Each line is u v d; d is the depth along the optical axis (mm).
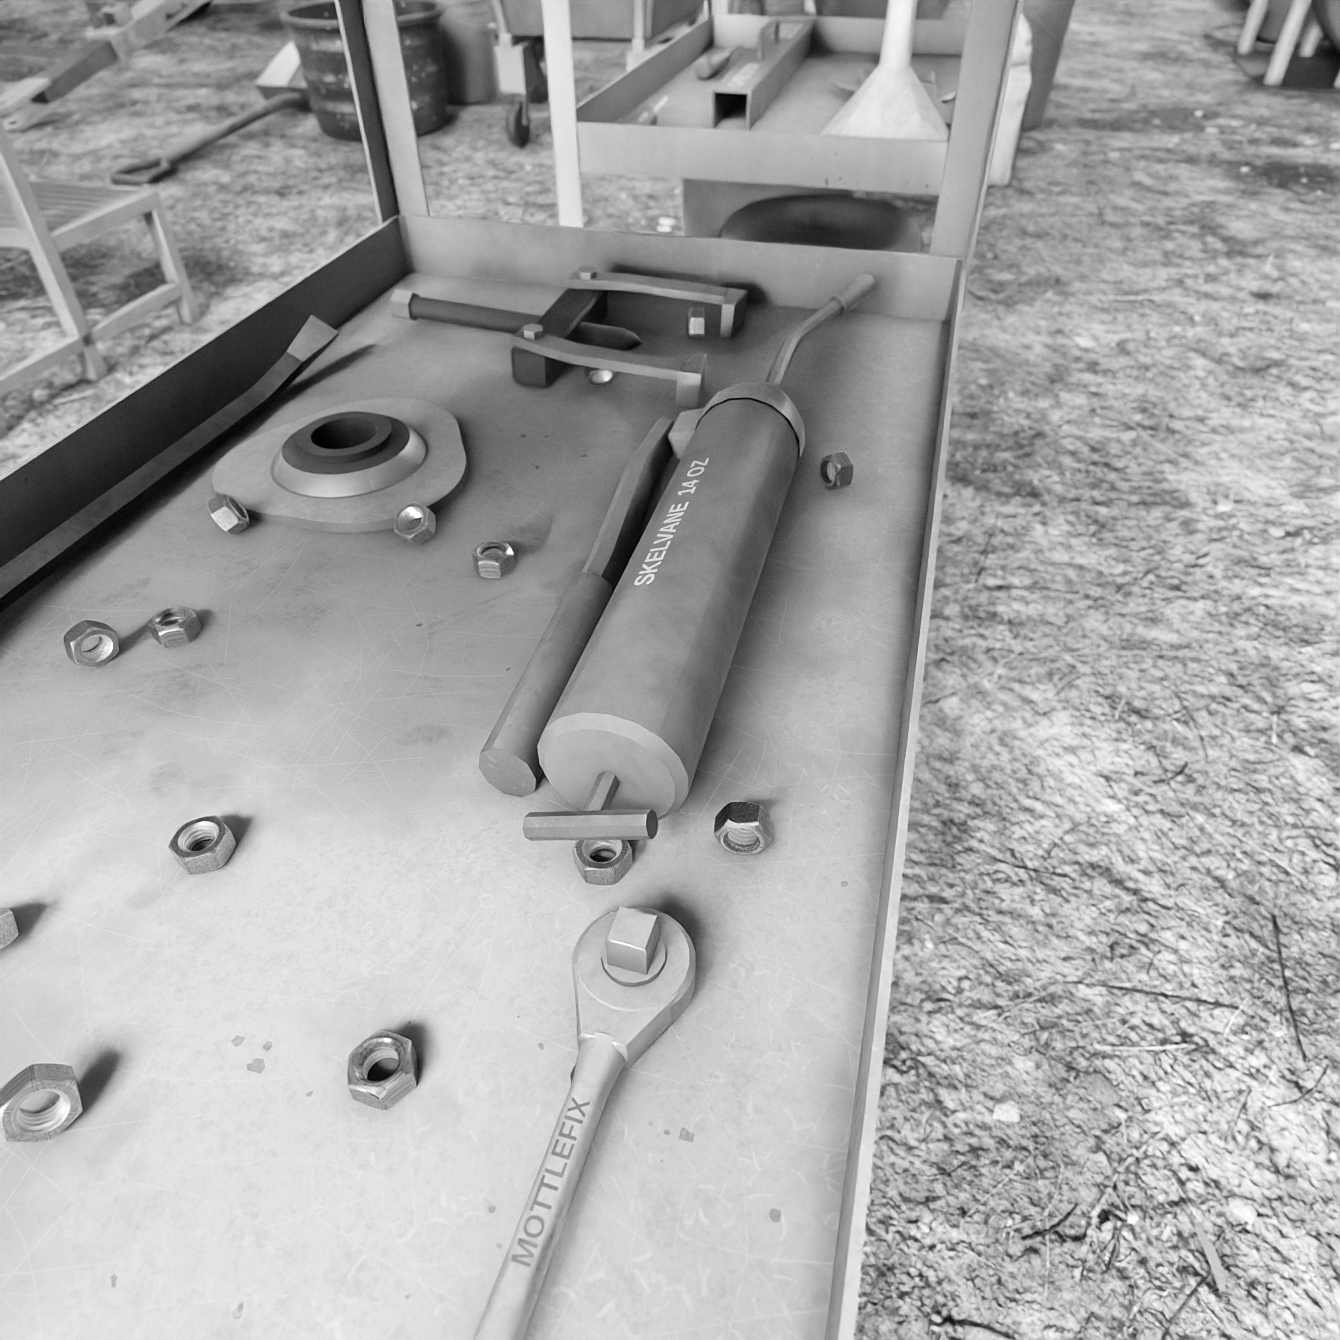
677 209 2484
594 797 334
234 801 377
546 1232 246
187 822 355
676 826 365
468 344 700
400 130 740
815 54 1563
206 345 595
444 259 797
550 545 506
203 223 2446
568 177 1086
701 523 416
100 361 1761
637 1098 288
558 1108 286
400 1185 271
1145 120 3120
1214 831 960
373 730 405
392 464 544
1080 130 3035
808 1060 296
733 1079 292
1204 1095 764
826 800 374
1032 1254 679
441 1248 259
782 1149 277
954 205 672
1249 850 943
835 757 391
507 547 486
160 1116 286
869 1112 239
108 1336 244
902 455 572
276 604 471
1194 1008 820
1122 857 938
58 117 3344
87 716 414
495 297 767
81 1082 294
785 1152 276
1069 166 2734
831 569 487
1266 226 2326
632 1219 263
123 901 343
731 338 702
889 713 409
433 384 651
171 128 3204
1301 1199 707
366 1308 248
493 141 3024
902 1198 711
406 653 442
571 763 345
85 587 484
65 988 318
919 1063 787
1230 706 1093
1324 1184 714
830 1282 251
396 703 418
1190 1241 687
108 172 2813
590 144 1060
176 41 4461
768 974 318
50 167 2861
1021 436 1567
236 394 629
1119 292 2024
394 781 384
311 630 456
